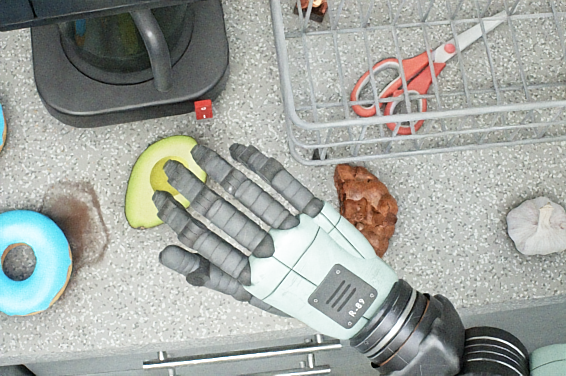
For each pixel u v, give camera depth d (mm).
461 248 967
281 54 893
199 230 675
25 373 1179
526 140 983
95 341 923
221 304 940
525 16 1037
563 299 978
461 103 1021
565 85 1012
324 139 1002
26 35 1031
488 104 1022
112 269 948
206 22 997
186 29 994
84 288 940
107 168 983
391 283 710
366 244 704
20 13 778
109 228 962
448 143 967
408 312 699
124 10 805
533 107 885
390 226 948
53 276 908
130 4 802
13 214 928
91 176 979
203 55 984
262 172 681
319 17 1034
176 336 928
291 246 672
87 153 987
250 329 933
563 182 995
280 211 674
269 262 671
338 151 998
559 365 705
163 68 881
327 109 1013
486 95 1025
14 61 1020
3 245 921
